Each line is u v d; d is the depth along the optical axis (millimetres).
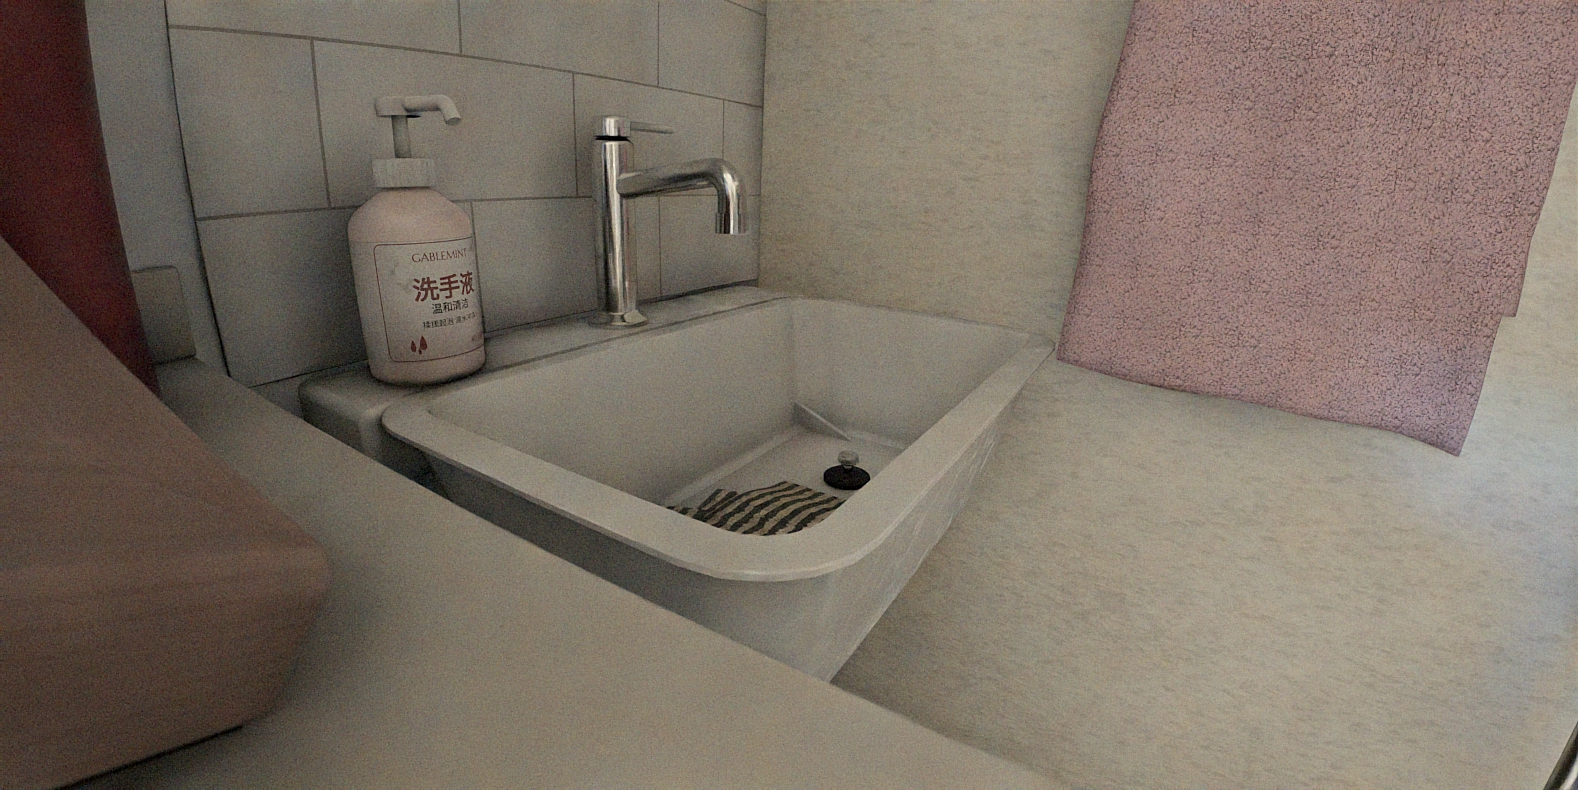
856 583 288
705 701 116
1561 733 472
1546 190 336
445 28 380
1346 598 554
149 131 261
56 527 60
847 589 277
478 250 447
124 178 257
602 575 276
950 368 618
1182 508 614
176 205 281
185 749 90
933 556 778
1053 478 673
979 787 101
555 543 285
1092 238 511
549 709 111
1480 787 523
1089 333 539
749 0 637
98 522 66
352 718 103
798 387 677
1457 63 350
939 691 836
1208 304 479
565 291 527
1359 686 567
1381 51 367
